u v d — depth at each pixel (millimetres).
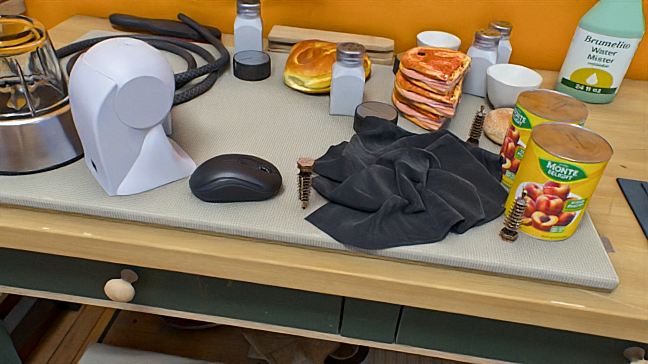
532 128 558
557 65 964
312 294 582
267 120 699
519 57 964
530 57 961
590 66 830
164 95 522
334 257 523
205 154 621
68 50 814
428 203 547
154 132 537
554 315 502
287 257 518
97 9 1019
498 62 893
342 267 513
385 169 584
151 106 519
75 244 533
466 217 541
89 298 643
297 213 542
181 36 942
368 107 692
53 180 559
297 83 770
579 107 570
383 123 649
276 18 980
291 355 1110
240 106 726
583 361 587
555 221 519
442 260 511
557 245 530
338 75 688
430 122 703
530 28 931
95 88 484
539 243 531
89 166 577
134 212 529
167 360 958
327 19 969
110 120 498
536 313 504
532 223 530
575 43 835
